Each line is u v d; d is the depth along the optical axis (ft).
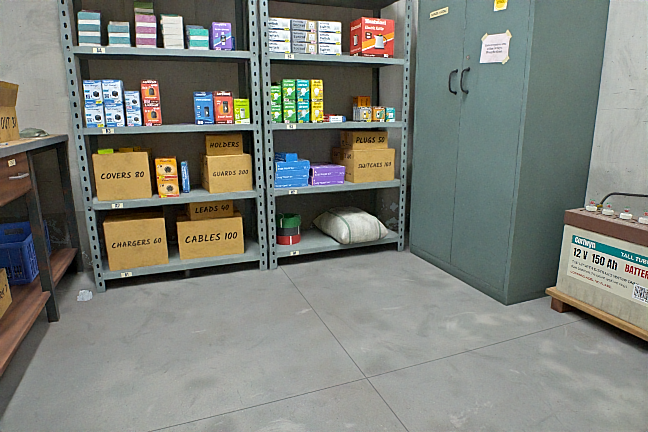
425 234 8.232
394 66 9.510
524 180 5.913
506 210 6.154
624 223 5.232
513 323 5.838
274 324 5.878
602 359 4.927
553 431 3.811
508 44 5.795
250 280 7.441
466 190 6.960
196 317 6.082
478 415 4.049
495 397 4.306
